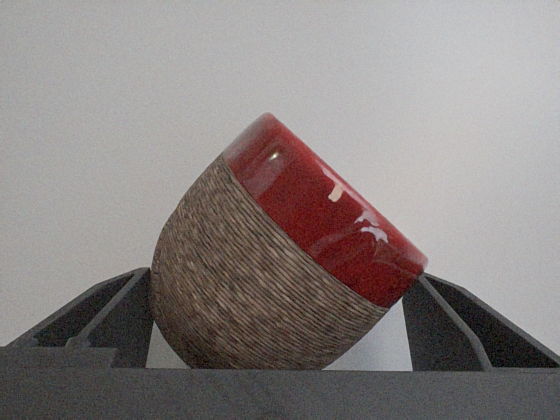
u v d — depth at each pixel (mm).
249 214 90
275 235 87
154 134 170
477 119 156
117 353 59
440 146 156
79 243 166
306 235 86
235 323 91
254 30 172
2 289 167
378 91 162
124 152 170
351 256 87
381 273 91
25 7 187
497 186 151
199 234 95
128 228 165
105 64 178
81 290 163
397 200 154
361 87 163
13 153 176
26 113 178
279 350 93
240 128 166
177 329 99
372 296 93
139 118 172
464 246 149
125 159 170
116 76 176
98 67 178
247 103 167
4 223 171
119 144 171
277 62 169
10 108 179
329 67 166
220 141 166
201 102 170
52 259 166
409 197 154
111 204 167
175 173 166
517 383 51
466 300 105
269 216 88
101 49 179
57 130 175
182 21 177
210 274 92
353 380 51
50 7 185
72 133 174
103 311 93
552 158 150
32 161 174
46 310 163
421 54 162
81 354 58
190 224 98
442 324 95
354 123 161
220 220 93
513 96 156
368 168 158
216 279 91
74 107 176
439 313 97
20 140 176
